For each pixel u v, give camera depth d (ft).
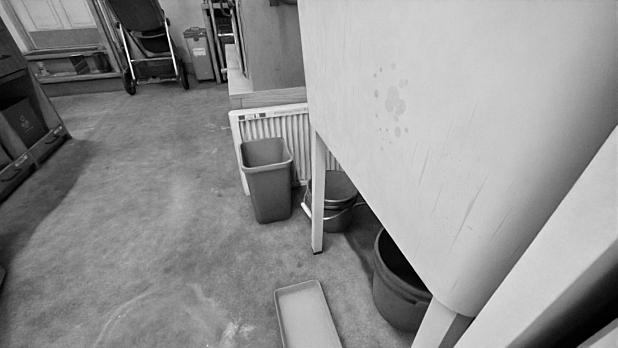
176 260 3.092
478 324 0.465
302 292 2.725
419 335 1.077
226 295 2.722
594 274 0.314
